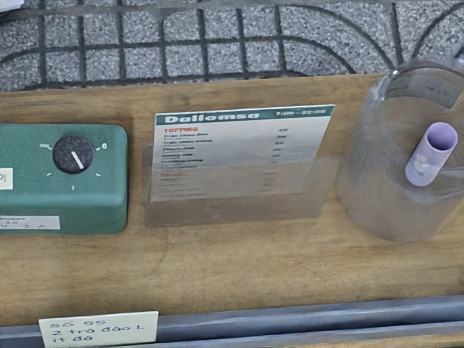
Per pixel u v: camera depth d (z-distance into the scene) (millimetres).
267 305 843
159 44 2104
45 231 832
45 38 2091
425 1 2174
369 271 857
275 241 860
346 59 2121
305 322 809
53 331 758
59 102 884
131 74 2080
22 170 790
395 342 841
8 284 834
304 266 855
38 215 802
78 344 796
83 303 834
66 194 787
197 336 818
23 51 2079
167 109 889
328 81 907
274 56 2112
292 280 851
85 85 2066
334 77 909
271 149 788
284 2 2151
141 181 868
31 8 2109
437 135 843
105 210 796
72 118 881
